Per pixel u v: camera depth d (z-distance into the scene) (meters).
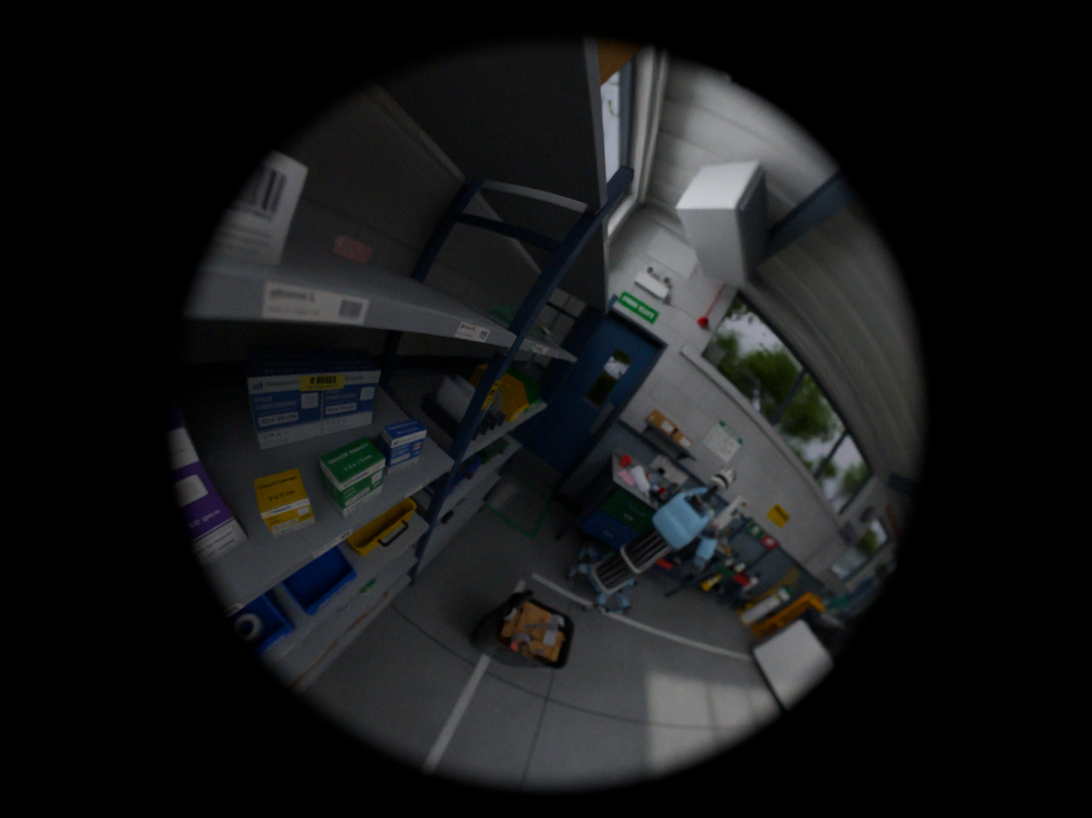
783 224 0.654
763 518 1.693
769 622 1.360
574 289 0.979
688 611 1.561
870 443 0.983
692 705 0.591
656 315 1.701
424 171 0.261
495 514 1.745
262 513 0.102
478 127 0.160
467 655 0.670
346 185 0.170
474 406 0.445
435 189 0.318
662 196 1.210
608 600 1.426
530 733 0.390
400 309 0.144
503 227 0.350
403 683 0.404
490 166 0.262
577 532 2.080
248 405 0.186
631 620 1.290
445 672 0.541
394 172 0.218
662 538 1.099
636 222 1.518
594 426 2.236
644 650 1.032
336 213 0.194
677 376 1.766
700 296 1.534
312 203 0.146
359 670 0.349
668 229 1.435
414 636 0.626
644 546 1.167
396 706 0.303
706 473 1.843
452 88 0.089
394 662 0.465
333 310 0.091
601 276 0.623
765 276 1.185
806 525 1.483
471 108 0.123
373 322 0.127
